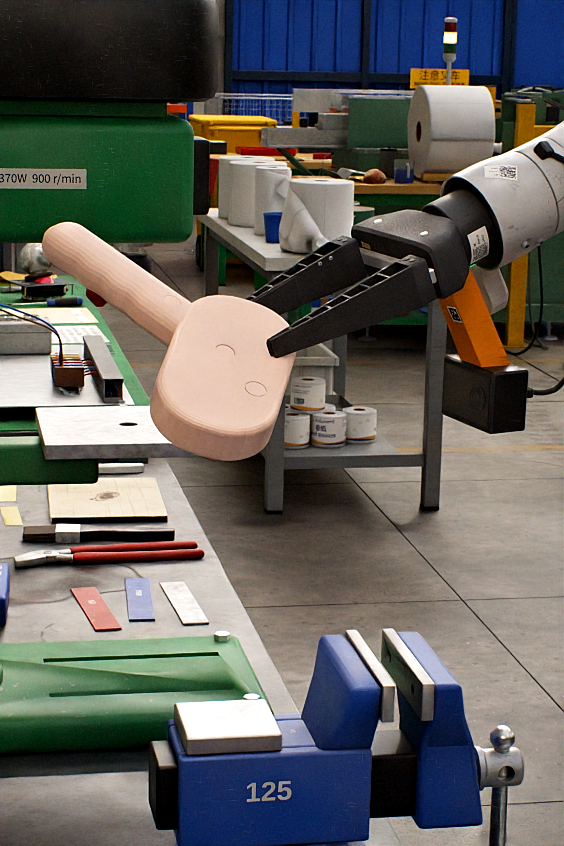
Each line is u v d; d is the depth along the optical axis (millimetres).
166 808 1336
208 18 1669
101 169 1679
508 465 6432
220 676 1842
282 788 1334
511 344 8847
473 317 1335
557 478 6261
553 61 15508
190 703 1384
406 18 15225
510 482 6189
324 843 1351
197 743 1319
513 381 1340
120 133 1676
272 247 5764
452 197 1313
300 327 1232
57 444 1696
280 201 6060
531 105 8619
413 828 3483
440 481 6180
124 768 1698
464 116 8246
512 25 15350
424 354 8607
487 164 1320
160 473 2820
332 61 15188
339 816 1347
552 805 3602
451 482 6170
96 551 2368
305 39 15110
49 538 2429
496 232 1367
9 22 1618
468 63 15393
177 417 1168
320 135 8917
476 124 8253
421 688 1316
